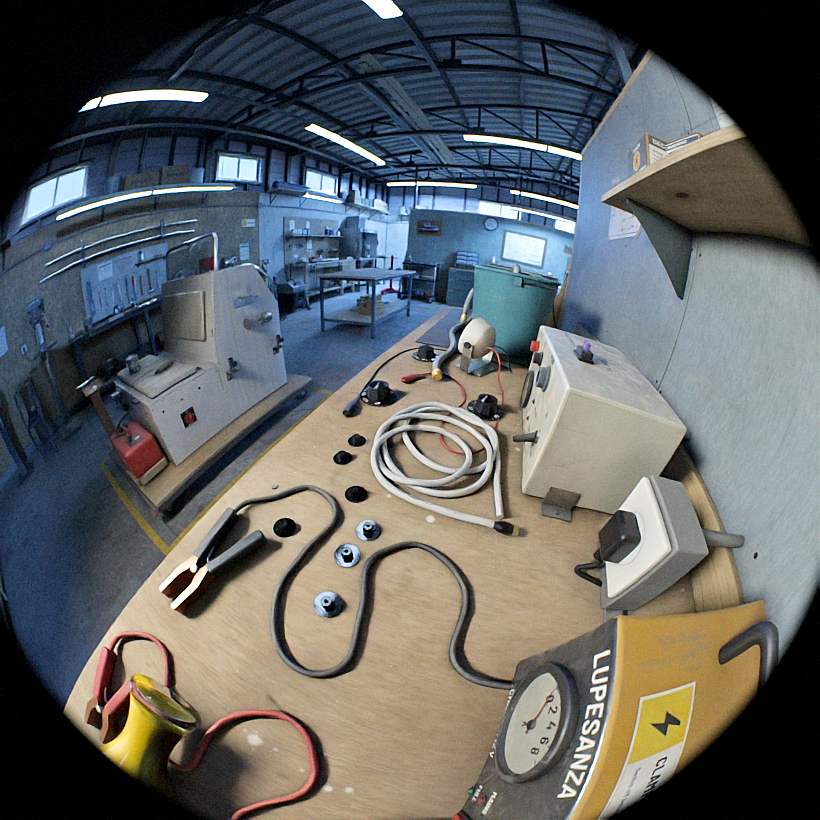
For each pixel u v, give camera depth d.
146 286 2.165
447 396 0.495
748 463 0.139
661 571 0.130
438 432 0.395
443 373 0.568
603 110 1.211
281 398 1.829
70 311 1.289
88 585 0.570
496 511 0.284
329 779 0.064
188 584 0.179
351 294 6.306
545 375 0.301
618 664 0.057
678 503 0.151
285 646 0.158
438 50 0.933
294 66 0.998
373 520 0.274
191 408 1.232
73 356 1.513
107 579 0.667
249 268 1.330
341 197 5.362
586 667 0.073
